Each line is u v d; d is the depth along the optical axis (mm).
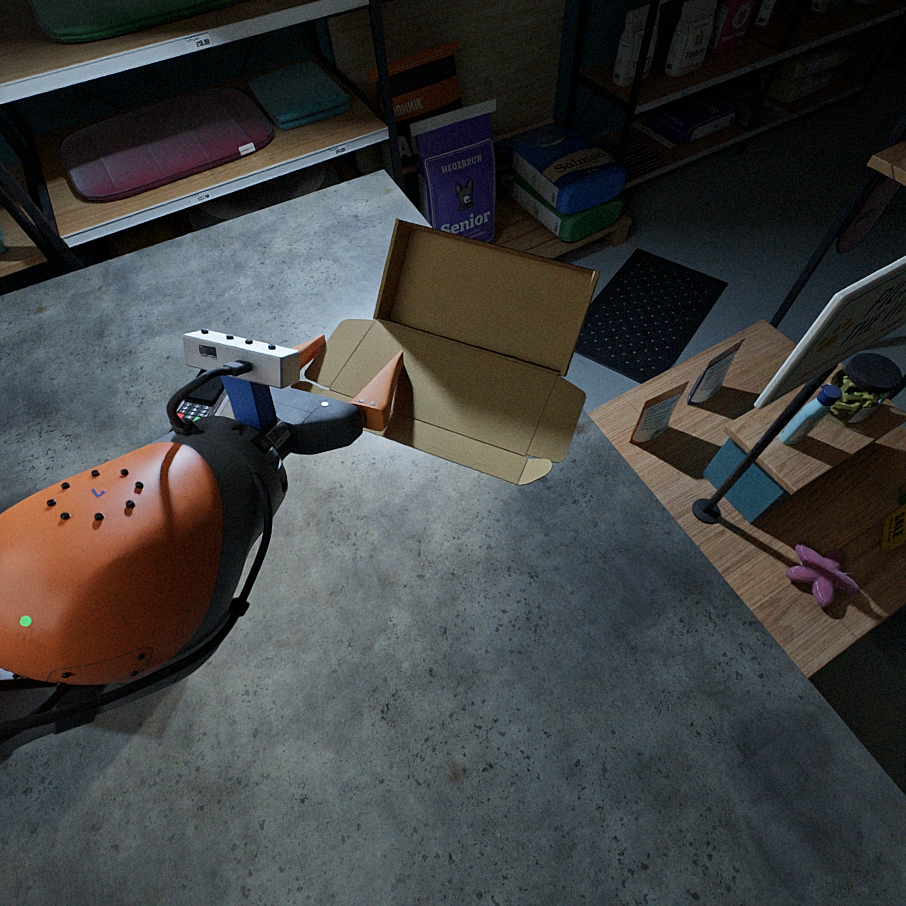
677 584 784
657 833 627
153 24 1242
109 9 1234
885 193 1663
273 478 399
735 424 1060
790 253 2505
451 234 588
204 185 1493
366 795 660
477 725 696
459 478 895
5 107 1601
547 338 611
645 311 2328
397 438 524
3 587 262
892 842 613
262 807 658
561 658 735
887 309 663
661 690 709
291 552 837
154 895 616
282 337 1091
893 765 1408
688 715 691
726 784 650
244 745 695
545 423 540
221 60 1825
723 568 1106
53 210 1460
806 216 2646
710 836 623
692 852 616
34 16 1324
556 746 679
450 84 2104
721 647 734
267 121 1626
